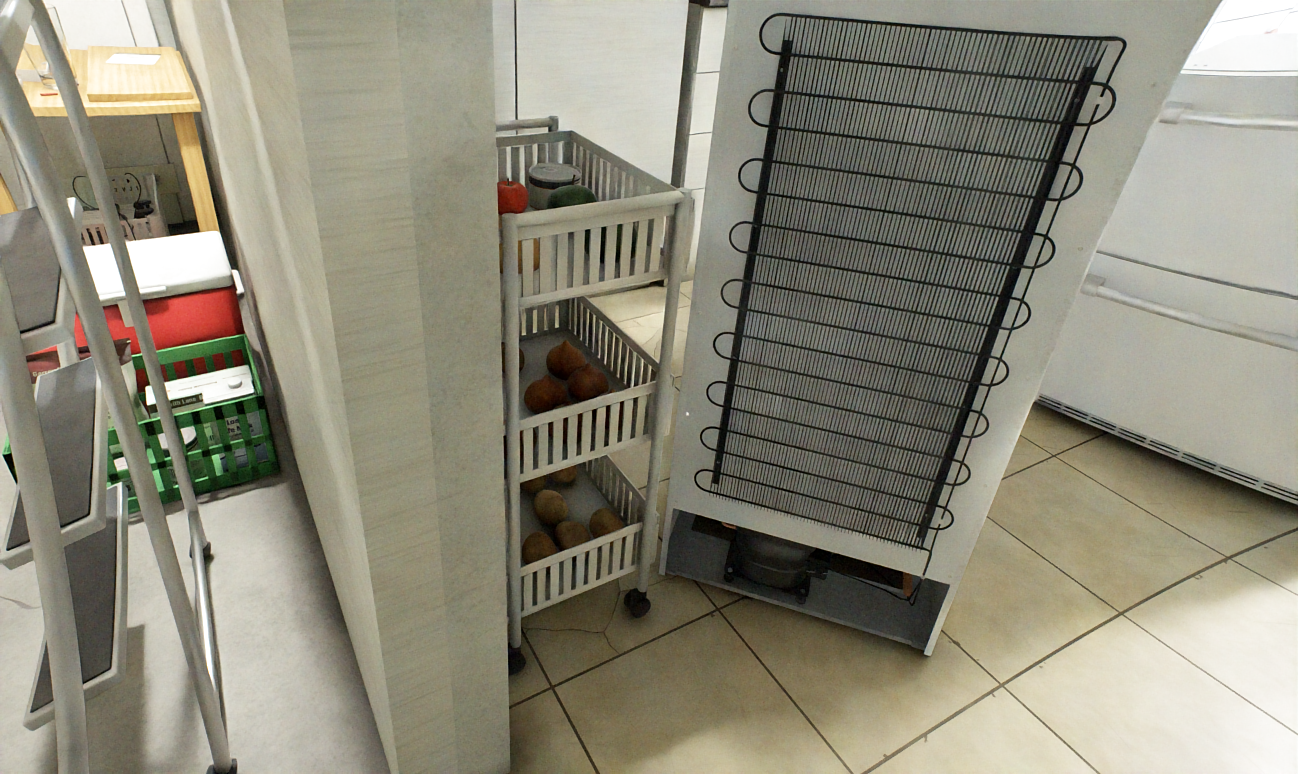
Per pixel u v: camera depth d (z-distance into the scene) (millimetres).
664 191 1032
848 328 1039
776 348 1104
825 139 946
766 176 990
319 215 579
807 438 1159
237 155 1220
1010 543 1529
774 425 1168
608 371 1304
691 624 1312
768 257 1028
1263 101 1438
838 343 1051
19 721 1136
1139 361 1687
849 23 878
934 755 1137
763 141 972
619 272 971
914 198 946
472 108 600
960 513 1135
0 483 1536
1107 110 840
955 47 856
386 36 544
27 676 1190
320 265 616
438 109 587
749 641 1289
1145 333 1661
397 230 616
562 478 1438
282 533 1444
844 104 909
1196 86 1482
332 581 1351
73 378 1049
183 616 883
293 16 509
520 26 1793
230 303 1683
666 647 1268
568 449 1073
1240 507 1680
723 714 1170
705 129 2193
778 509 1219
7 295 674
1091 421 1874
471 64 584
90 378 1042
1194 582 1480
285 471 1596
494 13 1748
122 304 1561
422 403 708
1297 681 1331
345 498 837
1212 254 1543
